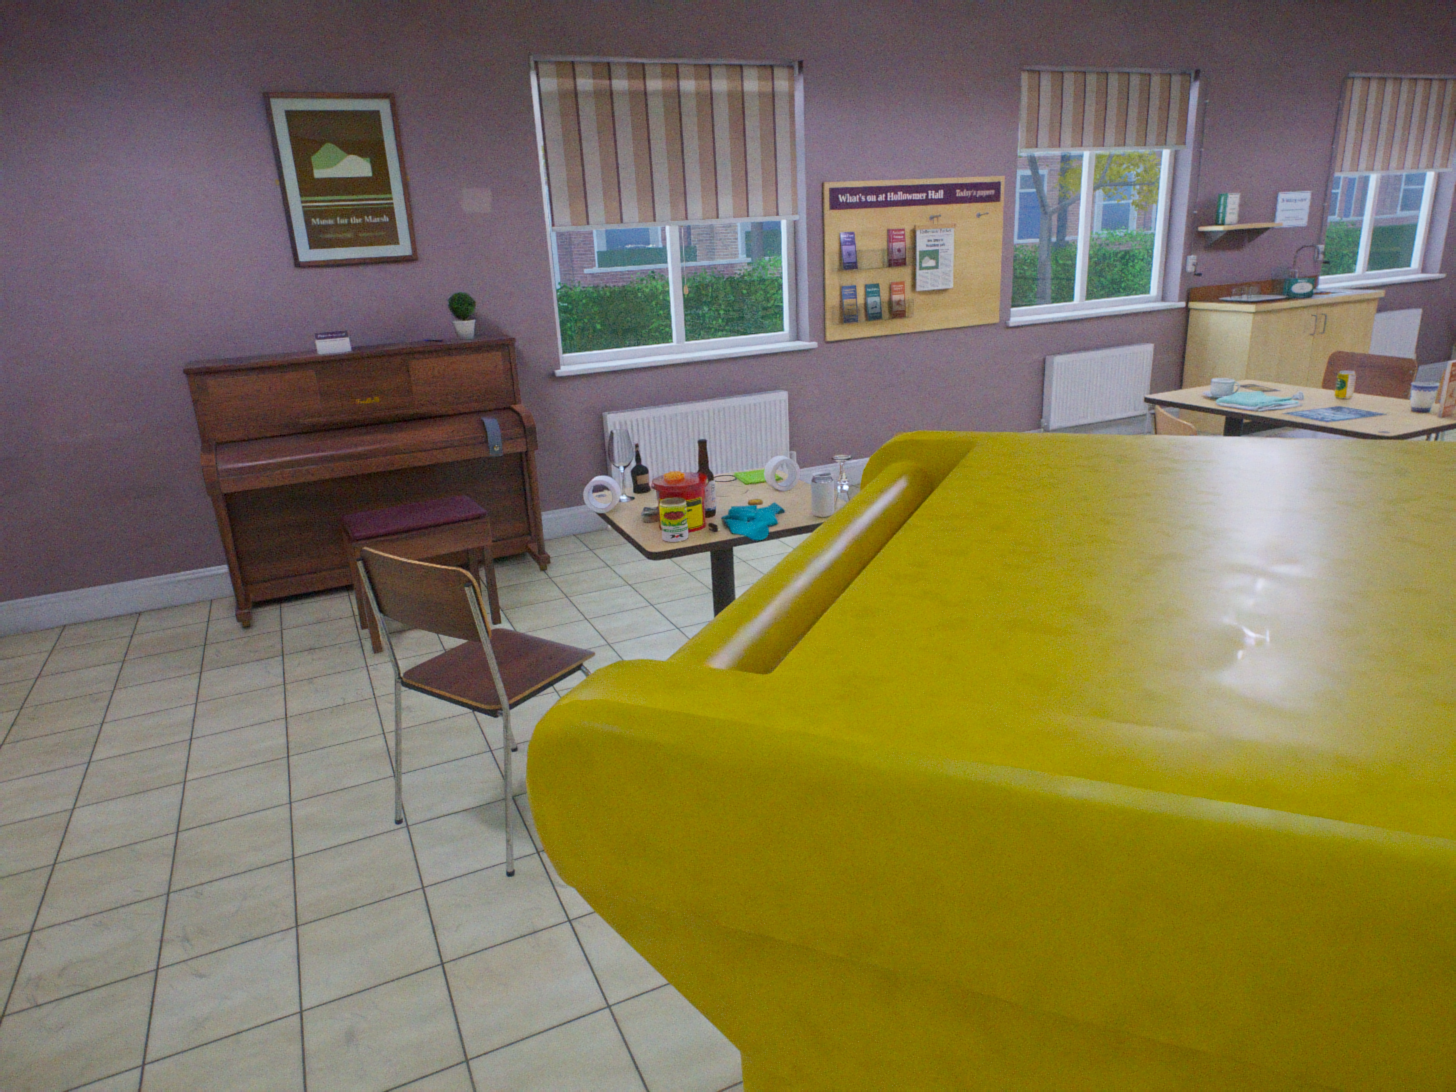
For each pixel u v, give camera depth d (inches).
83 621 171.60
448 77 173.71
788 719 20.66
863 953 20.59
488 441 171.36
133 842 105.68
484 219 182.78
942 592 27.09
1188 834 16.81
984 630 24.39
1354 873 15.76
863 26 204.60
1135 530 31.13
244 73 160.62
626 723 21.75
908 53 210.67
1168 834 16.93
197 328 167.61
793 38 198.83
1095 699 20.55
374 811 109.06
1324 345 264.39
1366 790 16.76
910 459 47.17
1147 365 261.32
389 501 177.76
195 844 104.72
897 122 214.02
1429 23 277.27
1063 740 19.04
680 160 196.93
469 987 82.54
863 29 204.78
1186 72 248.67
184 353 167.79
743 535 105.07
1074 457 40.95
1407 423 139.73
